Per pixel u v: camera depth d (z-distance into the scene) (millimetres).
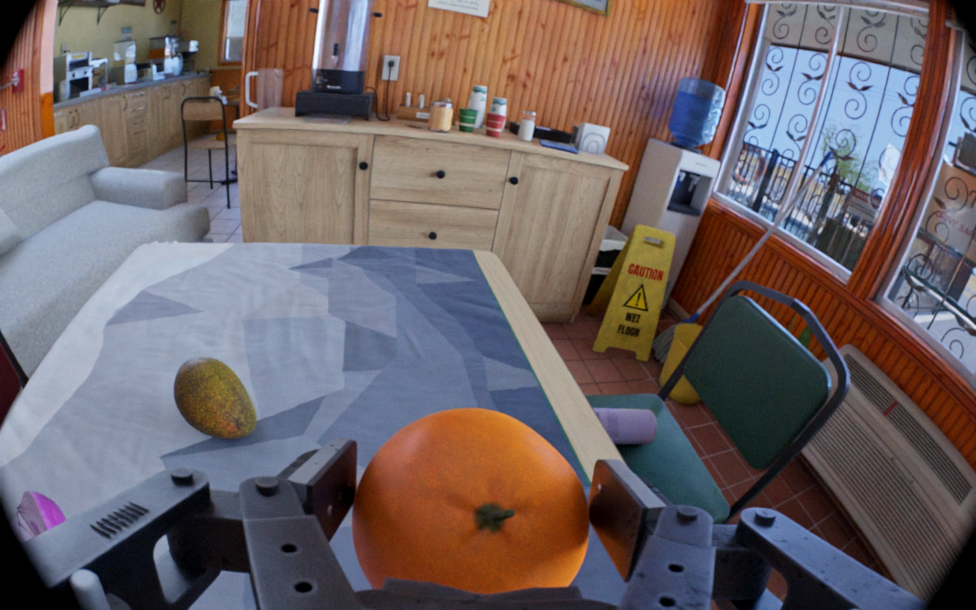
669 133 2122
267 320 502
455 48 1658
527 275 1813
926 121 818
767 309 1672
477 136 1481
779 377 625
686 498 672
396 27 1545
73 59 1692
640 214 2155
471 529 86
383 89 1685
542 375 521
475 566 81
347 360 473
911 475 746
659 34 1791
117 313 425
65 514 183
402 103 1742
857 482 953
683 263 2291
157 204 1367
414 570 81
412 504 89
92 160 1313
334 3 1173
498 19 1622
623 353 1891
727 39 1807
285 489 69
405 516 87
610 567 295
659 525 69
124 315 426
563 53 1769
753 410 666
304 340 486
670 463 750
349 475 104
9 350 376
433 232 1560
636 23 1741
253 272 597
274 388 404
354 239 1522
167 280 522
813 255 1496
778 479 1262
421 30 1579
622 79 1900
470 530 86
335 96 1356
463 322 594
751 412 669
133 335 402
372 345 507
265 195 1345
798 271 1503
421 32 1584
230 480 293
